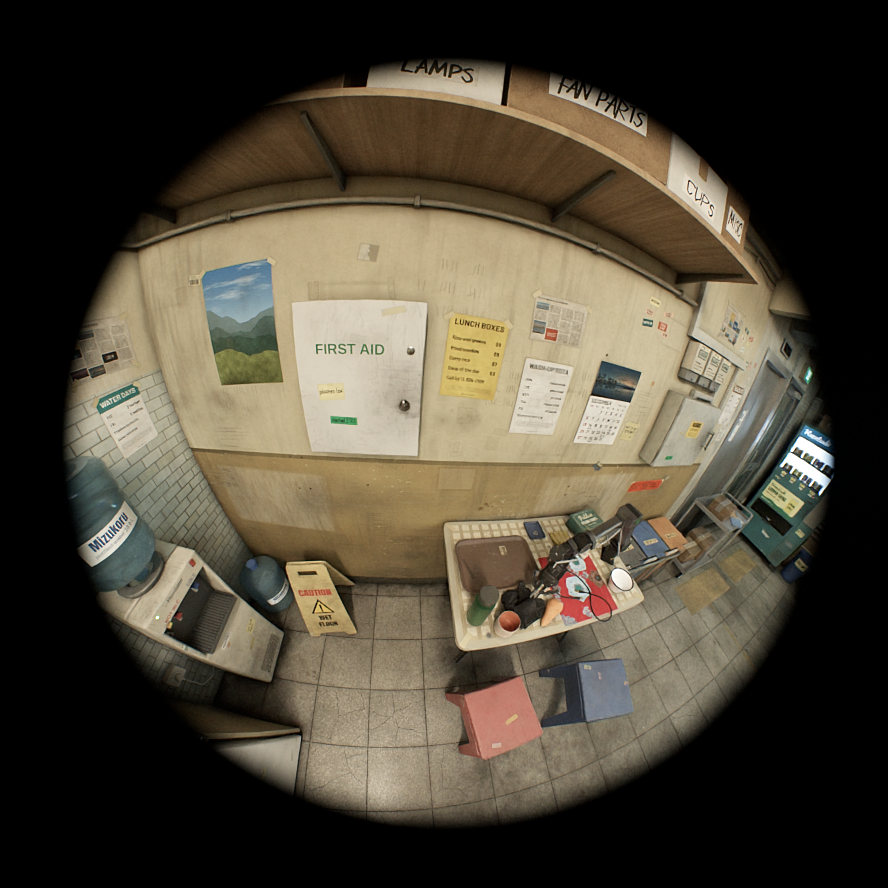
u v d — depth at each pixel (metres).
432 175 0.418
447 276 0.604
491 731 0.533
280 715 0.623
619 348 0.763
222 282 0.487
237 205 0.374
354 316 0.510
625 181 0.277
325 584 0.968
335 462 0.902
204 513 0.842
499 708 0.611
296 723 0.616
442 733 0.708
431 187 0.455
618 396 0.872
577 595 0.810
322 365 0.562
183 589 0.444
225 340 0.586
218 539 0.921
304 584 0.934
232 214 0.372
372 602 1.322
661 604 1.302
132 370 0.440
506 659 1.076
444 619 1.288
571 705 0.650
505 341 0.726
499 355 0.749
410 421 0.680
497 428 0.900
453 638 1.182
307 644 0.992
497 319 0.687
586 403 0.881
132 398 0.455
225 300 0.519
